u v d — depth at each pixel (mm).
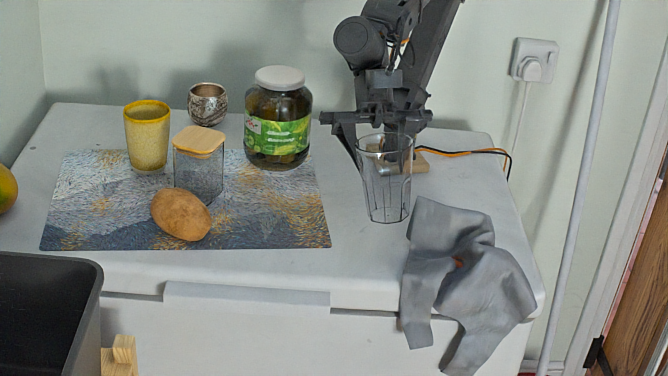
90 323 910
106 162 1361
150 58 1616
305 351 1221
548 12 1567
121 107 1546
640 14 1567
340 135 1192
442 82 1652
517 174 1774
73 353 818
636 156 1731
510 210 1347
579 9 1563
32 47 1538
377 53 1144
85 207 1239
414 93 1337
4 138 1425
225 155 1416
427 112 1194
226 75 1639
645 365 1788
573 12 1567
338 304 1164
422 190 1377
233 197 1302
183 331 1198
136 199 1272
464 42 1603
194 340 1208
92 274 955
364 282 1150
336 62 1626
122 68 1627
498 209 1346
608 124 1706
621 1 1552
